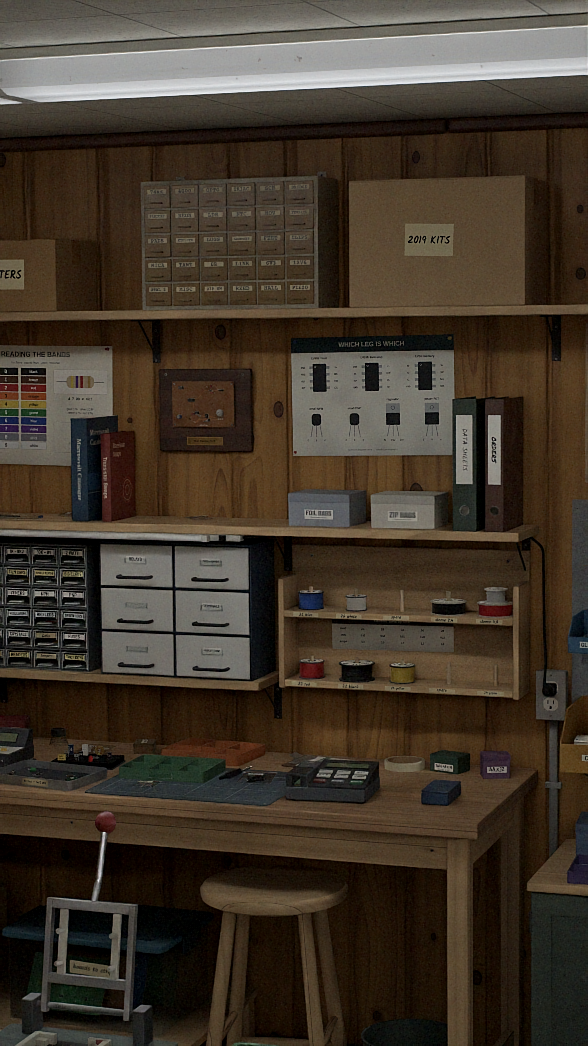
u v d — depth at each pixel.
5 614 5.046
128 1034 4.734
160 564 4.875
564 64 3.193
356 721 4.926
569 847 4.688
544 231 4.625
